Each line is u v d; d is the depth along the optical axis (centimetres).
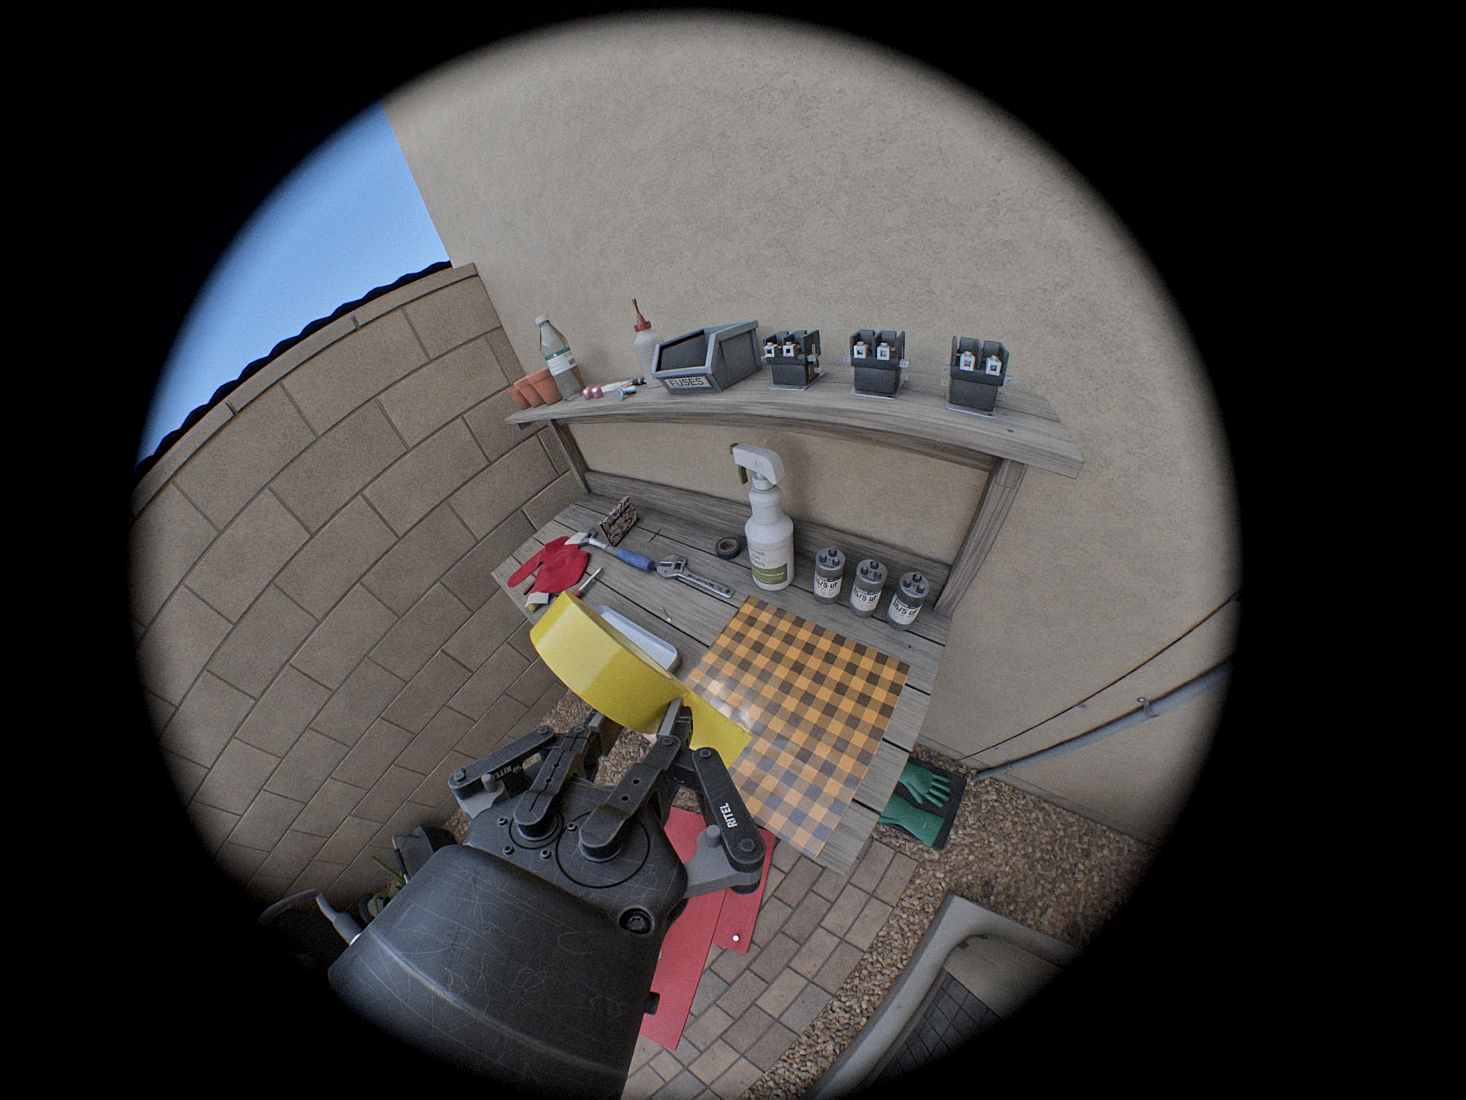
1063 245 9.3
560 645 15.2
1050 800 53.2
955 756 80.0
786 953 55.8
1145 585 18.0
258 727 43.6
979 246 15.0
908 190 15.0
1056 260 10.7
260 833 37.2
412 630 87.4
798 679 48.0
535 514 114.1
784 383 32.4
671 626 63.1
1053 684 37.8
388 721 84.0
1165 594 15.7
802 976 48.6
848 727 40.0
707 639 58.6
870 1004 35.2
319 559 58.0
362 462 61.8
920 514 43.2
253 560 41.7
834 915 60.9
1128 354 10.3
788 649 52.3
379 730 80.9
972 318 20.7
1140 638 20.4
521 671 129.9
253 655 43.4
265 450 38.6
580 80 15.1
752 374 39.4
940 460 35.3
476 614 106.5
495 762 11.1
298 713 55.6
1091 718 32.4
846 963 47.8
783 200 23.0
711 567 71.3
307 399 43.6
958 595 41.2
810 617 55.4
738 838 7.7
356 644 71.6
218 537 32.6
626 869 6.8
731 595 63.6
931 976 32.9
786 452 54.1
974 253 15.8
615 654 14.9
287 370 36.4
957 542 40.9
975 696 57.1
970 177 10.5
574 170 29.4
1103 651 26.7
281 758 49.4
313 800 57.6
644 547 82.9
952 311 21.8
